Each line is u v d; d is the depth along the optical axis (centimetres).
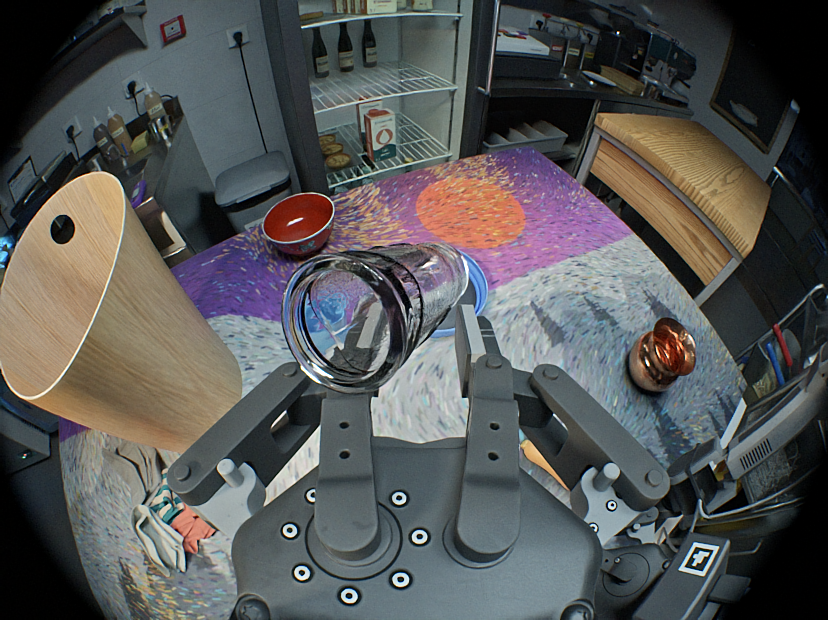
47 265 21.1
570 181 76.2
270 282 56.9
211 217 106.7
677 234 57.3
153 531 28.5
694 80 117.7
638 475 5.8
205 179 109.4
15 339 14.8
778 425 14.6
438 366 48.1
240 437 7.3
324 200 60.1
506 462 6.3
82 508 28.0
